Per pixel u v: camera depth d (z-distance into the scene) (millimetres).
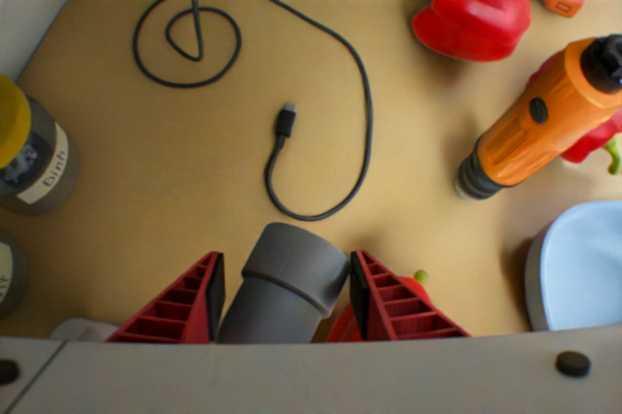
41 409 67
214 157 379
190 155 378
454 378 77
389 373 79
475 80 416
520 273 372
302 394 74
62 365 78
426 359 83
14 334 331
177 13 411
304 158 384
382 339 131
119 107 384
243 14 415
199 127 384
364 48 415
